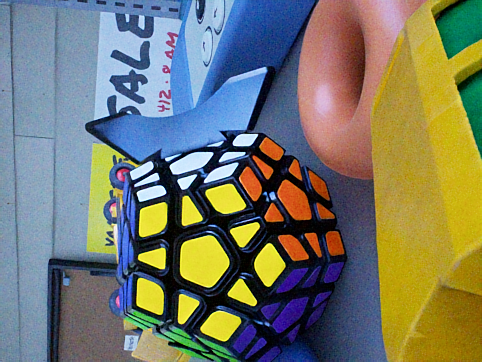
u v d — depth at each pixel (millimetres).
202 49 256
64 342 2309
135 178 192
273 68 192
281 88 249
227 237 170
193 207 170
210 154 190
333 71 167
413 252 61
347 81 169
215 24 236
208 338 169
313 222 189
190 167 185
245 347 176
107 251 2091
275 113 255
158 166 202
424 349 57
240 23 216
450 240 52
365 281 182
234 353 174
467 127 61
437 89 72
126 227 192
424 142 68
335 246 187
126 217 200
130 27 1626
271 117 260
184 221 170
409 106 79
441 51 77
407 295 60
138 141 199
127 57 1676
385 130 90
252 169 180
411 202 67
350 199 191
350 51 165
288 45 232
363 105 137
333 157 152
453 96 67
